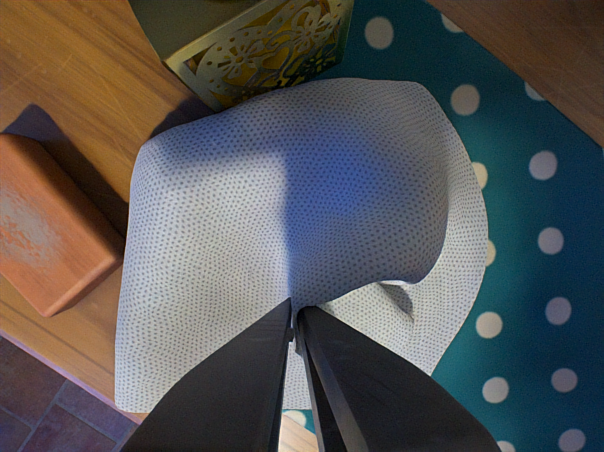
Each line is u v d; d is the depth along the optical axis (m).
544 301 0.142
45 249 0.123
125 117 0.134
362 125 0.107
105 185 0.137
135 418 0.150
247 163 0.110
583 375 0.146
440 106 0.133
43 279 0.124
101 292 0.142
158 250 0.113
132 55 0.132
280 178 0.116
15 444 0.964
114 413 0.956
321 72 0.129
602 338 0.144
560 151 0.136
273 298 0.138
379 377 0.058
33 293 0.124
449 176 0.123
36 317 0.143
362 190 0.105
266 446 0.050
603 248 0.140
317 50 0.109
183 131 0.111
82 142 0.135
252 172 0.113
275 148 0.110
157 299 0.117
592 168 0.136
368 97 0.115
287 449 0.150
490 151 0.135
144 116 0.134
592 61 0.134
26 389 0.946
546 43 0.133
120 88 0.133
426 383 0.056
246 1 0.072
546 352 0.145
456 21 0.132
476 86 0.133
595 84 0.135
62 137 0.135
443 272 0.139
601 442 0.149
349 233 0.098
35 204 0.121
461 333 0.143
